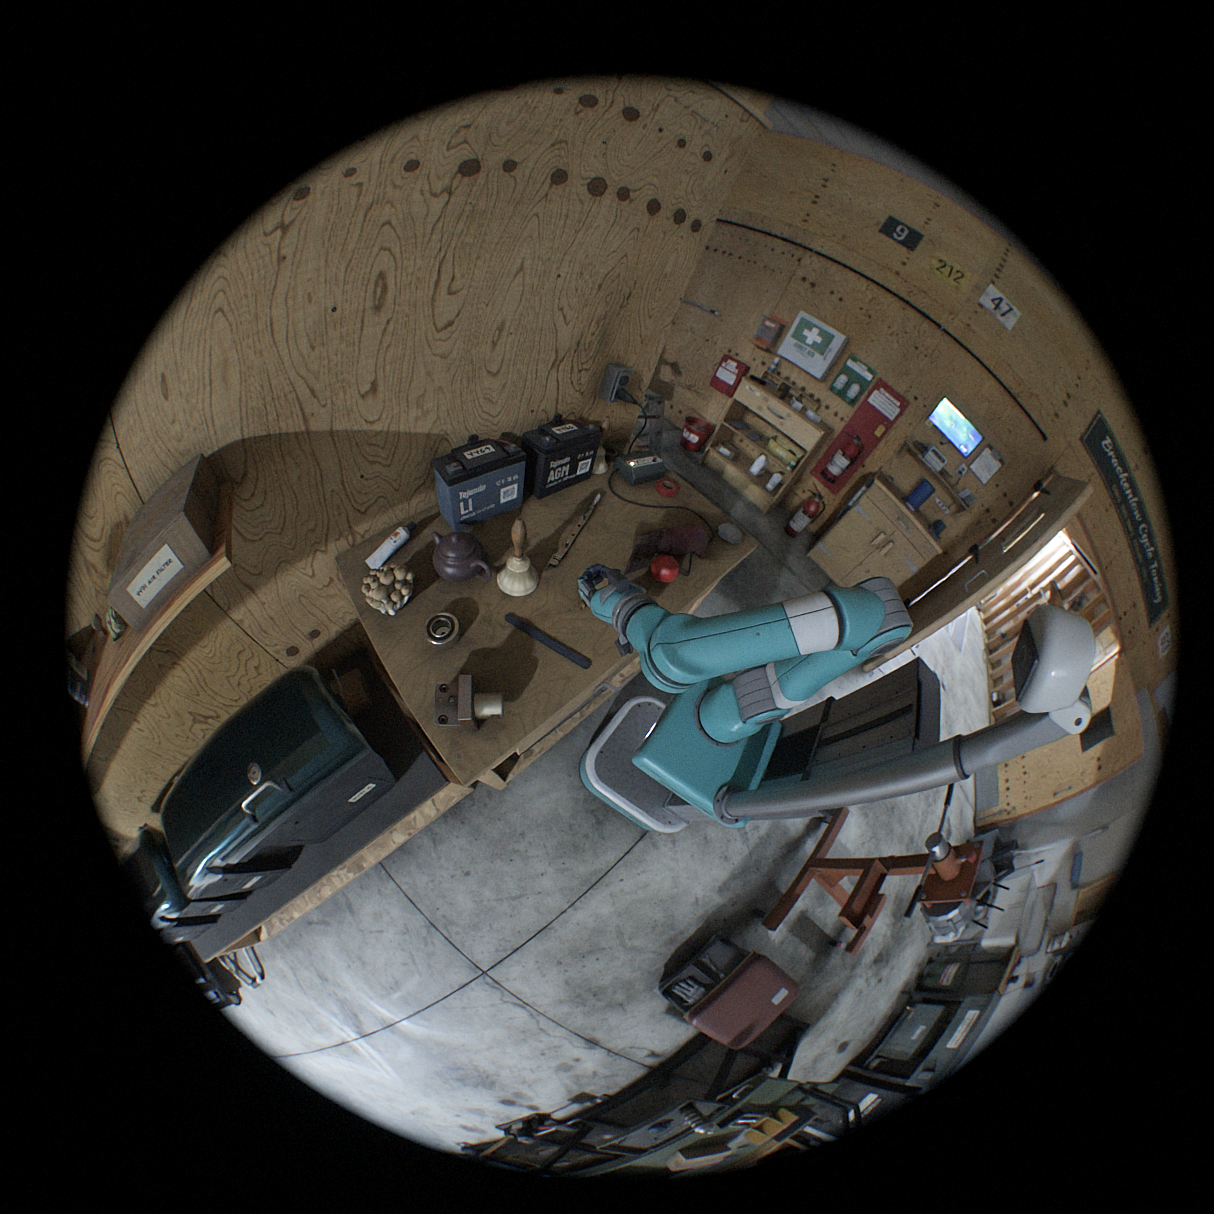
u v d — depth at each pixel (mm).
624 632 417
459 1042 506
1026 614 2756
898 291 972
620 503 831
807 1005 834
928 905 563
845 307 1364
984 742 191
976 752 197
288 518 393
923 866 639
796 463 2428
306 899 604
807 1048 620
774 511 2773
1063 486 627
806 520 2453
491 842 1081
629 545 763
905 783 273
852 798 345
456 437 582
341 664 751
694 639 336
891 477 1818
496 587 617
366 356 308
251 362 152
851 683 2004
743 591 2110
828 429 2012
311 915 618
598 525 769
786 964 994
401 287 248
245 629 419
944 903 515
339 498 465
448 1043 483
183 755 302
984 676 2962
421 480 598
